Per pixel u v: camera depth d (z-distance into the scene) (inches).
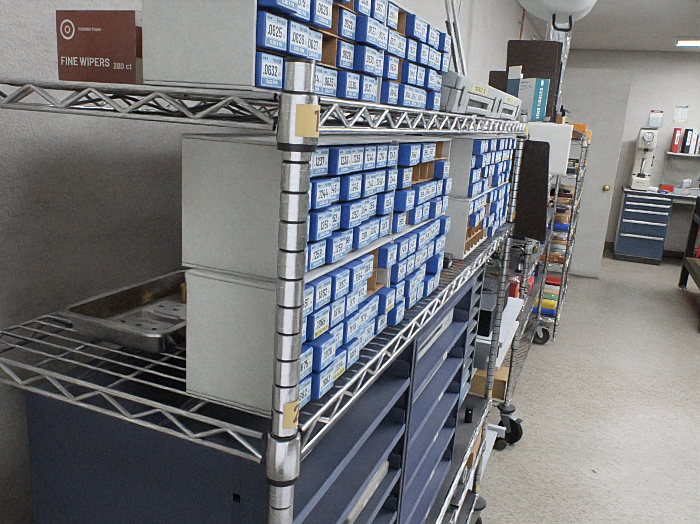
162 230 51.24
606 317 198.32
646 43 269.87
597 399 136.78
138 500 27.58
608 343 173.84
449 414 64.42
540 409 129.97
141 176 47.90
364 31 26.84
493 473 104.81
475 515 85.18
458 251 53.22
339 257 26.53
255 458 22.61
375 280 32.00
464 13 136.50
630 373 153.04
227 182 22.81
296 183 19.79
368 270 29.45
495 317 78.88
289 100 19.07
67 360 27.45
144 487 27.27
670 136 295.30
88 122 42.19
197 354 24.47
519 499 97.98
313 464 30.98
